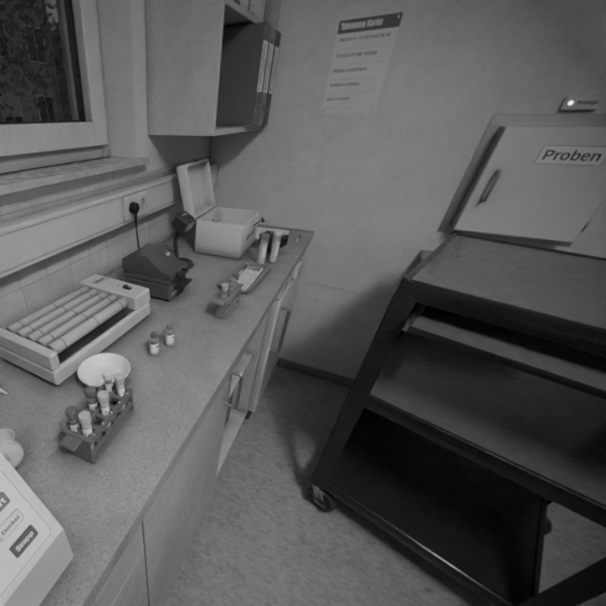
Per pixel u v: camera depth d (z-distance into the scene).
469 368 1.131
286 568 1.223
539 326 0.684
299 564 1.233
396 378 1.093
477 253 0.977
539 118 1.147
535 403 0.993
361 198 1.518
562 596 0.852
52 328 0.780
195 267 1.303
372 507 1.214
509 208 1.234
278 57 1.413
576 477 0.792
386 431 1.501
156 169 1.362
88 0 0.971
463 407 0.983
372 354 0.956
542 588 1.164
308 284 1.839
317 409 1.877
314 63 1.366
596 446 0.864
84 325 0.779
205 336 0.898
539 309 0.699
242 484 1.501
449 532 1.139
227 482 1.510
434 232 1.449
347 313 1.813
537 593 0.987
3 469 0.361
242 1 1.170
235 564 1.235
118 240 1.262
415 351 1.215
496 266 0.894
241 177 1.730
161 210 1.477
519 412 0.964
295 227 1.722
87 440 0.539
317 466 1.292
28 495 0.373
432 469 1.340
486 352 0.732
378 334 0.921
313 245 1.723
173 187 1.404
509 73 1.132
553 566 1.220
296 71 1.406
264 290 1.128
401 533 1.138
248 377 1.574
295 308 1.948
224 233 1.336
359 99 1.351
